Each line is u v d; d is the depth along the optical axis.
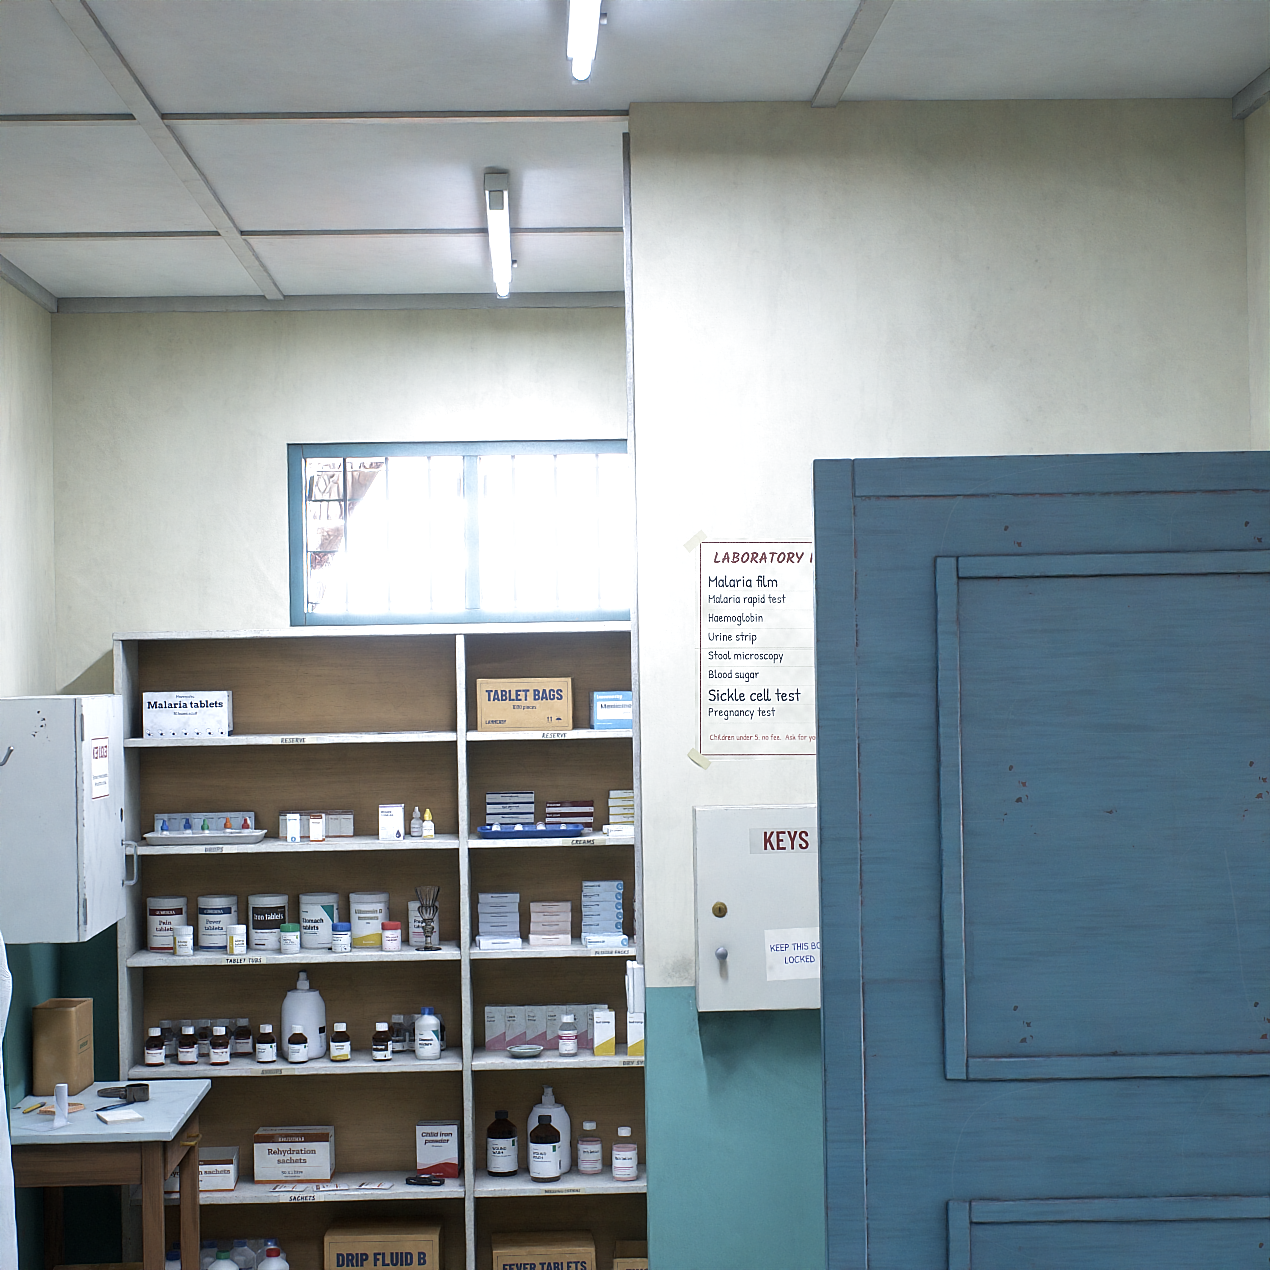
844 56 4.084
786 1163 4.438
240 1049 6.604
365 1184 6.484
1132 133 4.486
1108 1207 2.452
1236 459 2.464
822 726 2.466
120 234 5.677
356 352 6.716
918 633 2.468
